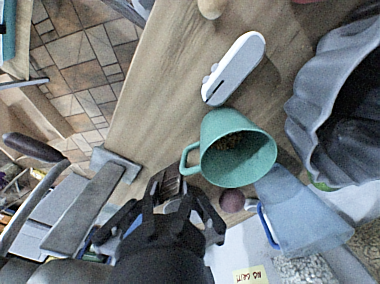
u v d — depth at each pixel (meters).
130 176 0.259
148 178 0.280
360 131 0.209
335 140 0.222
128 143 0.223
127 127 0.205
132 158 0.244
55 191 1.211
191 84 0.172
